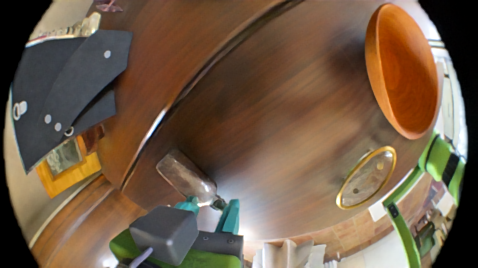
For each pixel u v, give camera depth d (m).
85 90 0.093
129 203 0.748
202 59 0.123
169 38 0.117
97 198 0.565
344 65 0.094
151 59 0.131
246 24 0.101
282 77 0.115
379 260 0.726
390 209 0.194
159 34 0.116
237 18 0.098
